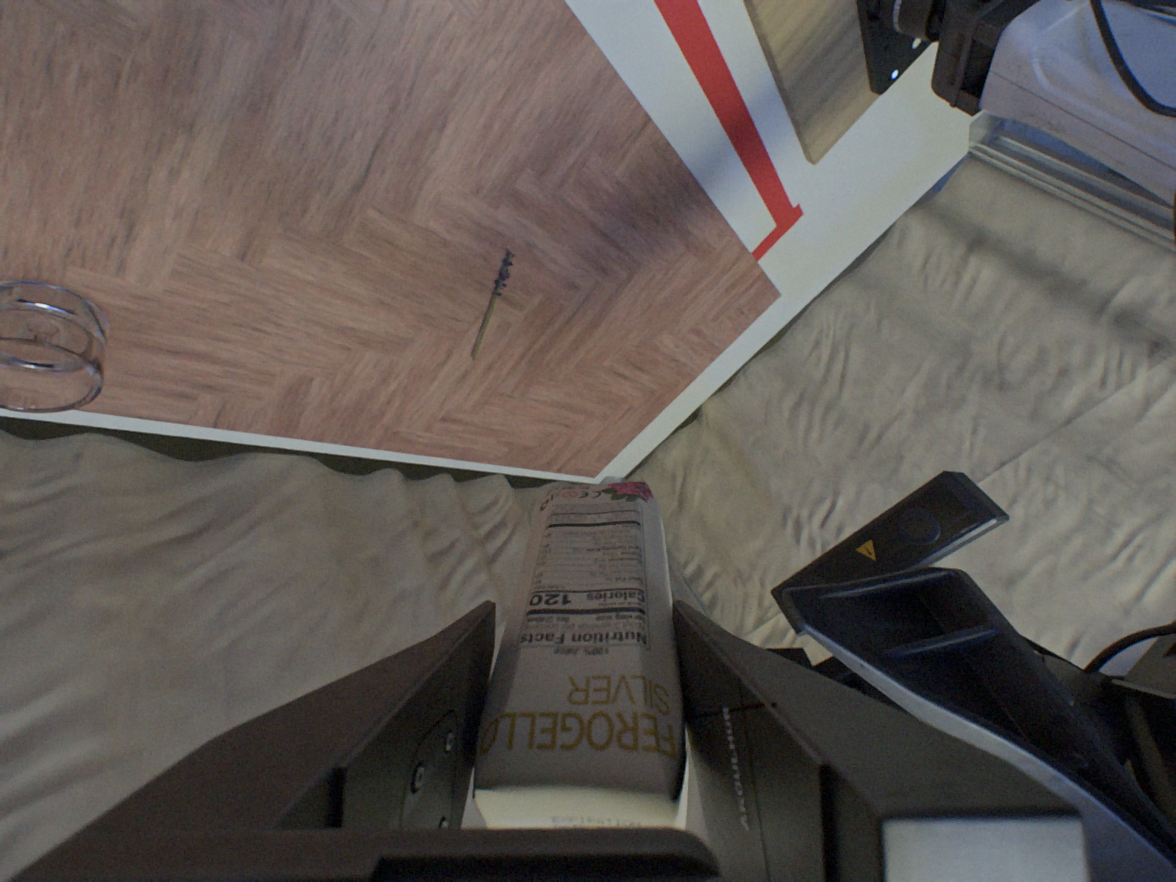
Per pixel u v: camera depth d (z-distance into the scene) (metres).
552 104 0.363
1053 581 0.577
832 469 0.738
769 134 0.486
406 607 0.489
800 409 0.779
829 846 0.051
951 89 0.367
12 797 0.246
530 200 0.413
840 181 0.594
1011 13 0.309
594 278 0.517
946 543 0.223
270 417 0.452
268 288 0.364
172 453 0.514
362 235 0.368
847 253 0.729
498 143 0.365
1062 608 0.568
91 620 0.310
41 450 0.366
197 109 0.273
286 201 0.328
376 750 0.058
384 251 0.386
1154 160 0.274
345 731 0.057
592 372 0.642
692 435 0.910
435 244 0.402
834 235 0.676
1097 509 0.556
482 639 0.105
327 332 0.415
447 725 0.082
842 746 0.054
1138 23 0.281
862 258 2.002
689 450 0.895
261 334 0.389
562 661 0.104
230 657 0.355
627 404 0.749
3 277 0.287
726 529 0.824
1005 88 0.331
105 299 0.320
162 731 0.305
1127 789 0.131
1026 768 0.132
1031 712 0.150
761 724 0.066
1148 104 0.255
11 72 0.233
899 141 0.591
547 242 0.453
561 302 0.520
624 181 0.444
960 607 0.170
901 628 0.162
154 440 0.511
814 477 0.759
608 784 0.084
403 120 0.325
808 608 0.148
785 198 0.569
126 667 0.311
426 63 0.308
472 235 0.412
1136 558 0.531
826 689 0.069
